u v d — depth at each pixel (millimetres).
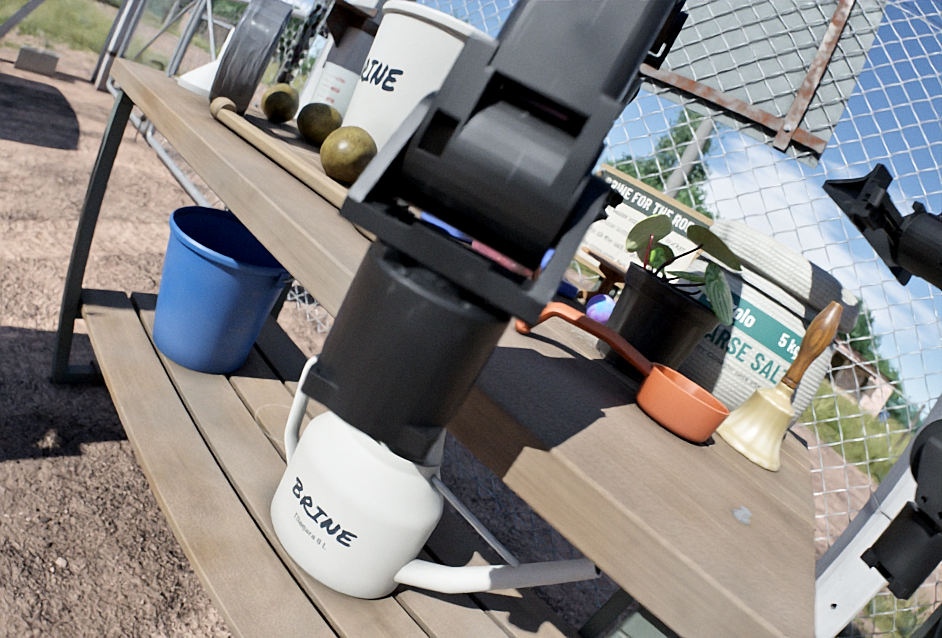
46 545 627
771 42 982
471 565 836
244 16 602
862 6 845
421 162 183
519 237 186
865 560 310
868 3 835
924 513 289
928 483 279
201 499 672
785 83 969
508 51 170
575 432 285
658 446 331
